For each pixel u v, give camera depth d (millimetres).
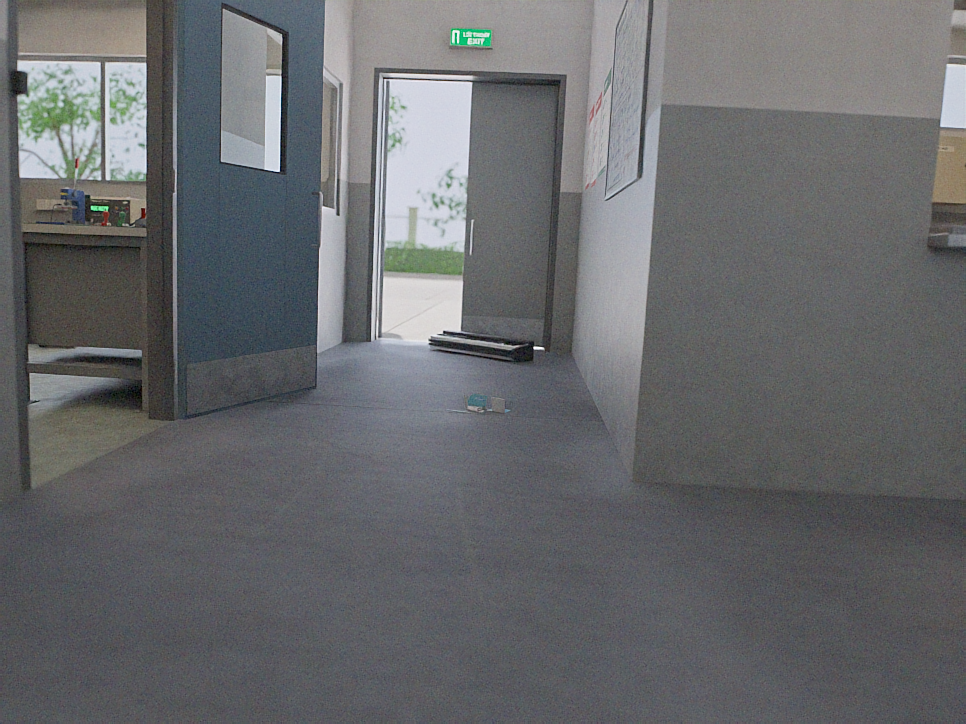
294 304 3975
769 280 2661
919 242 2614
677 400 2738
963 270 2618
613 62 4089
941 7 2503
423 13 6149
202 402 3421
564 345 6462
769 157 2603
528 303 6609
